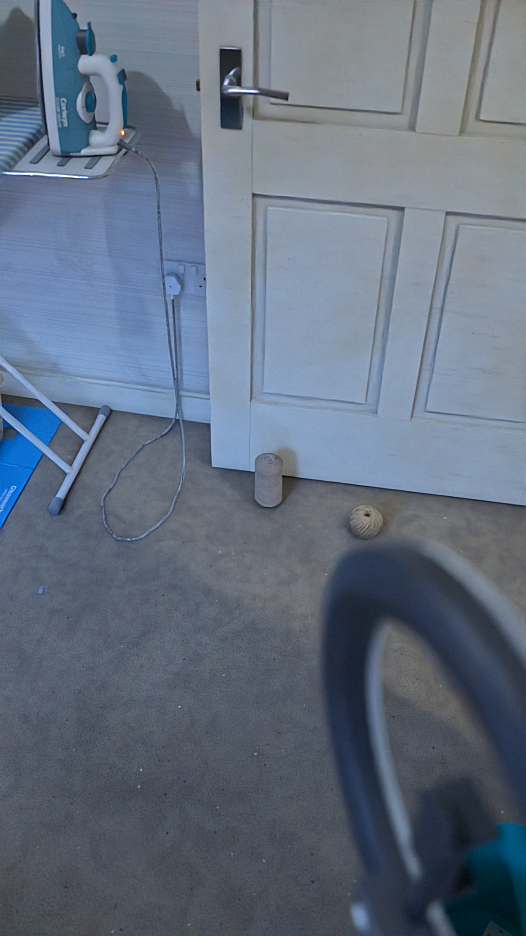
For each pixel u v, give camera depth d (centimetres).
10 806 160.6
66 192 203.5
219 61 156.9
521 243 172.3
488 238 172.8
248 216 177.5
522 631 34.4
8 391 248.8
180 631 190.4
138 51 178.0
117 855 154.4
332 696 53.4
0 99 183.3
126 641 188.2
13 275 222.7
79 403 246.5
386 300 187.1
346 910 148.1
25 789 163.1
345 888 150.8
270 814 160.5
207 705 177.1
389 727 174.0
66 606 194.8
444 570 37.7
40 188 204.1
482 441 207.2
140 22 174.0
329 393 205.7
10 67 185.6
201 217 201.1
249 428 216.5
